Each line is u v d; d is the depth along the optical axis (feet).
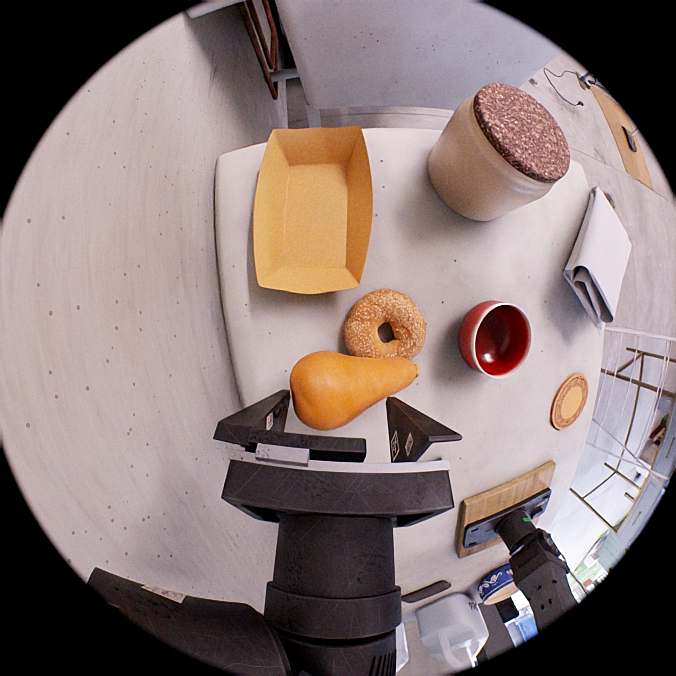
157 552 0.334
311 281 0.806
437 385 0.924
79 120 0.192
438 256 0.854
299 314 0.888
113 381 0.387
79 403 0.283
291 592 0.189
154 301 0.561
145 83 0.334
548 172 0.424
